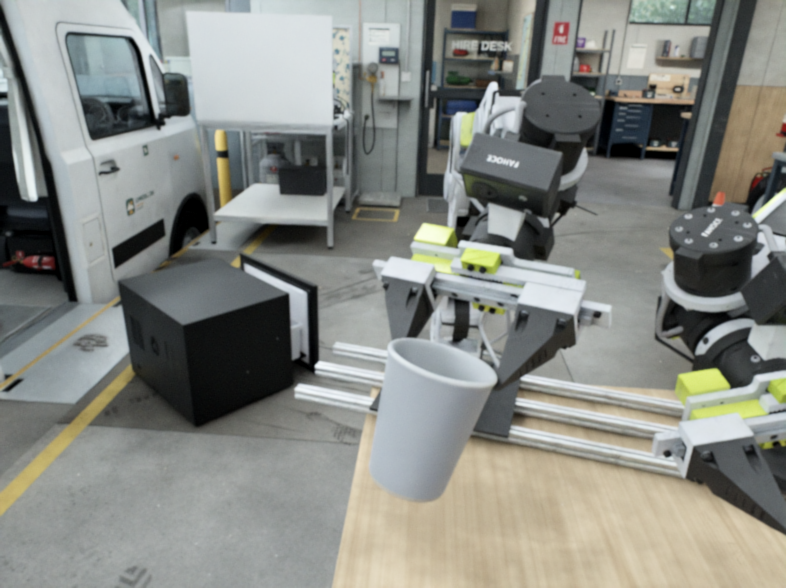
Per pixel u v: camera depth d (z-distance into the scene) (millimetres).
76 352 2773
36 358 2707
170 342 2196
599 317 419
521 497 799
